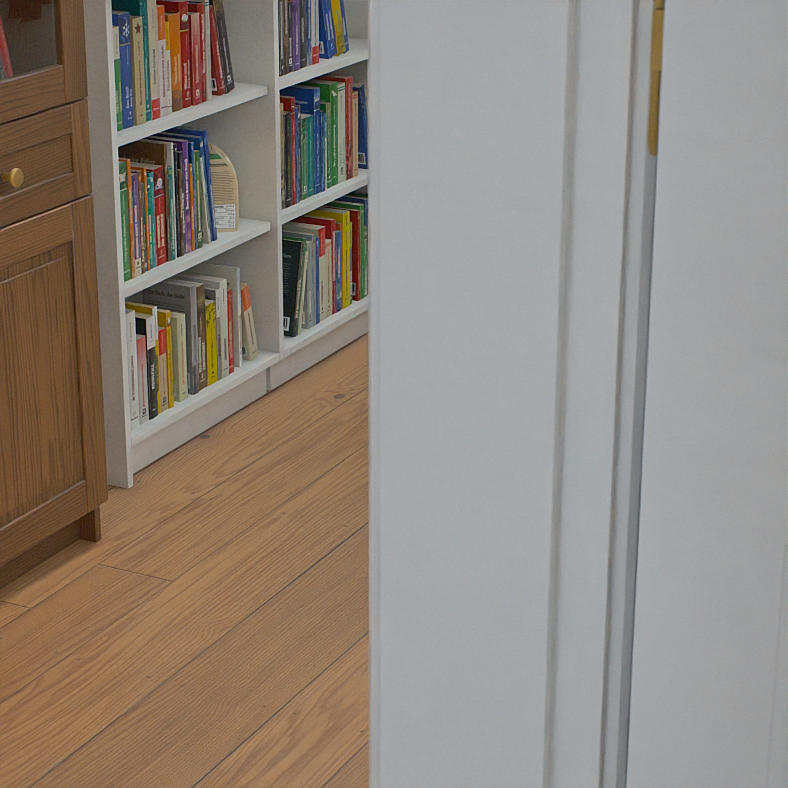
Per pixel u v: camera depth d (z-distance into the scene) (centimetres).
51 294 332.7
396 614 173.6
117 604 336.9
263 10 406.7
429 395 165.2
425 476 167.9
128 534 364.2
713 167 145.3
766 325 147.6
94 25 355.0
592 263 156.3
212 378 411.9
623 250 155.2
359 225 460.9
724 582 155.6
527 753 171.8
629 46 149.4
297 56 426.2
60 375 338.8
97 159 363.7
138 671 314.4
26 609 335.1
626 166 152.8
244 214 424.1
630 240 155.1
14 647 322.0
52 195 328.5
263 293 428.1
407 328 164.2
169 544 360.1
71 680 311.6
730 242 146.6
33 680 311.5
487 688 171.6
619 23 149.2
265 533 364.8
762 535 153.1
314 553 356.6
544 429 161.2
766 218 145.0
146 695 307.0
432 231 160.3
